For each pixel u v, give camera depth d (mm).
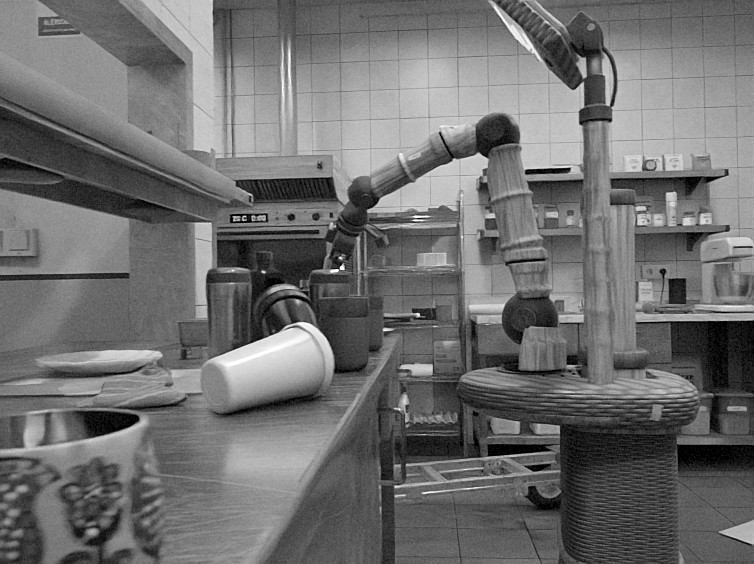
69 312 1921
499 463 2823
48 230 1929
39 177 999
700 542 2544
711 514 2853
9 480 198
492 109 4236
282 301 942
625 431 1127
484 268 4228
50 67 1934
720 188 4120
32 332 1929
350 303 1034
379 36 4299
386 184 1375
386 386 1449
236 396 680
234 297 1055
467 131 1311
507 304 1294
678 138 4143
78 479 207
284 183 3423
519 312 1259
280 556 353
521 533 2666
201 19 1948
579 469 1163
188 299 1778
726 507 2942
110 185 1112
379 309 1386
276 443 559
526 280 1265
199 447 549
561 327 3510
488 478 2528
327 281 1138
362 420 782
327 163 3339
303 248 4037
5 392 863
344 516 709
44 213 1930
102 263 1915
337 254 1443
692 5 4146
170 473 471
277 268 4126
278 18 4072
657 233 4146
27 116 749
